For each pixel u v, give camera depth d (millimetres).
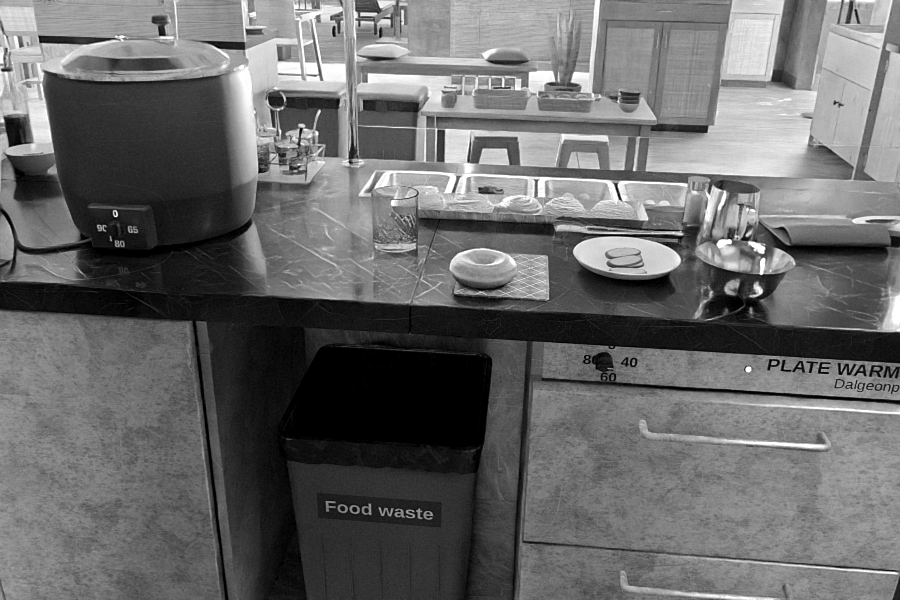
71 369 1314
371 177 1806
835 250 1445
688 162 5587
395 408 1772
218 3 4145
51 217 1525
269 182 1762
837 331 1158
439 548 1499
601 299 1232
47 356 1309
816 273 1344
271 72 4668
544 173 1871
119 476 1391
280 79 8317
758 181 1845
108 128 1280
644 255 1381
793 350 1176
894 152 4646
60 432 1366
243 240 1433
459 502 1451
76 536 1452
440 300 1217
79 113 1282
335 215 1568
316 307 1220
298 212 1580
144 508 1413
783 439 1232
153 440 1354
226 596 1700
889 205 1697
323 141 4537
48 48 4319
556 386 1248
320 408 1690
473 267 1238
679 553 1340
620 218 1537
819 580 1327
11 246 1385
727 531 1306
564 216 1495
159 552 1449
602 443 1264
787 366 1219
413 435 1791
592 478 1291
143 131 1285
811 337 1165
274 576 1743
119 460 1377
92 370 1311
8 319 1289
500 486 1991
